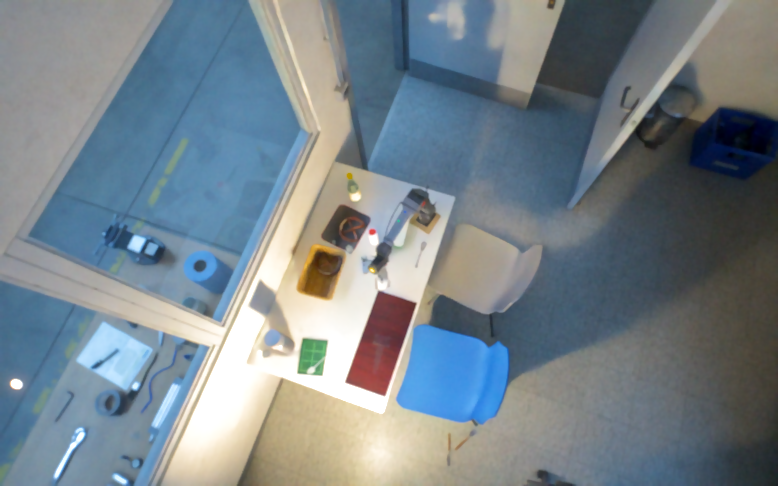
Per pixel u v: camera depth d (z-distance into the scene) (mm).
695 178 3367
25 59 855
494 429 2871
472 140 3502
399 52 3533
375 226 2516
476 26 3007
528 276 2436
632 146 3458
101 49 1000
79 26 936
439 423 2889
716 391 2913
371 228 2378
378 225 2517
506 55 3137
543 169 3415
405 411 2915
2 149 864
